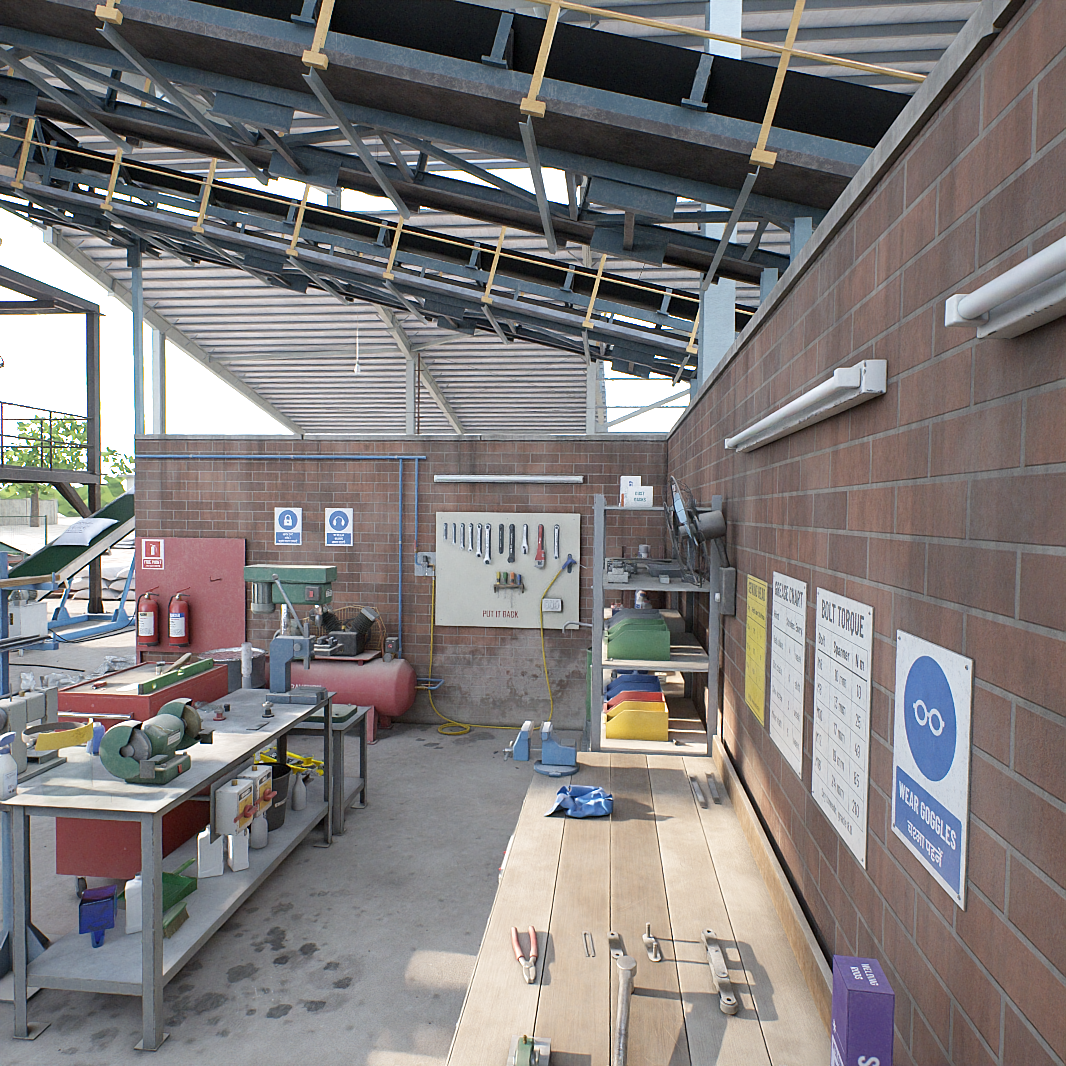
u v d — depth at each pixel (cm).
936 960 100.4
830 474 152.4
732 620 270.3
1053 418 75.7
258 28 484.0
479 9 471.2
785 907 167.5
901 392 115.7
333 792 407.0
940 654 99.9
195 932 274.5
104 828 332.6
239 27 485.3
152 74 476.5
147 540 636.5
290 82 471.0
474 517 606.6
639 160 451.1
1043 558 77.1
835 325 150.6
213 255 1096.8
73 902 335.3
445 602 611.5
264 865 326.5
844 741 139.7
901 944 112.3
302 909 331.8
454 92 418.6
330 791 396.4
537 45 479.4
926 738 103.9
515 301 910.2
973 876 90.7
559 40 473.4
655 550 596.7
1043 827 76.4
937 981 100.0
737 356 268.5
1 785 255.0
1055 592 74.9
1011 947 82.0
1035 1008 77.3
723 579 263.1
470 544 604.1
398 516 617.1
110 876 333.1
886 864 118.8
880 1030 91.3
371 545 620.3
